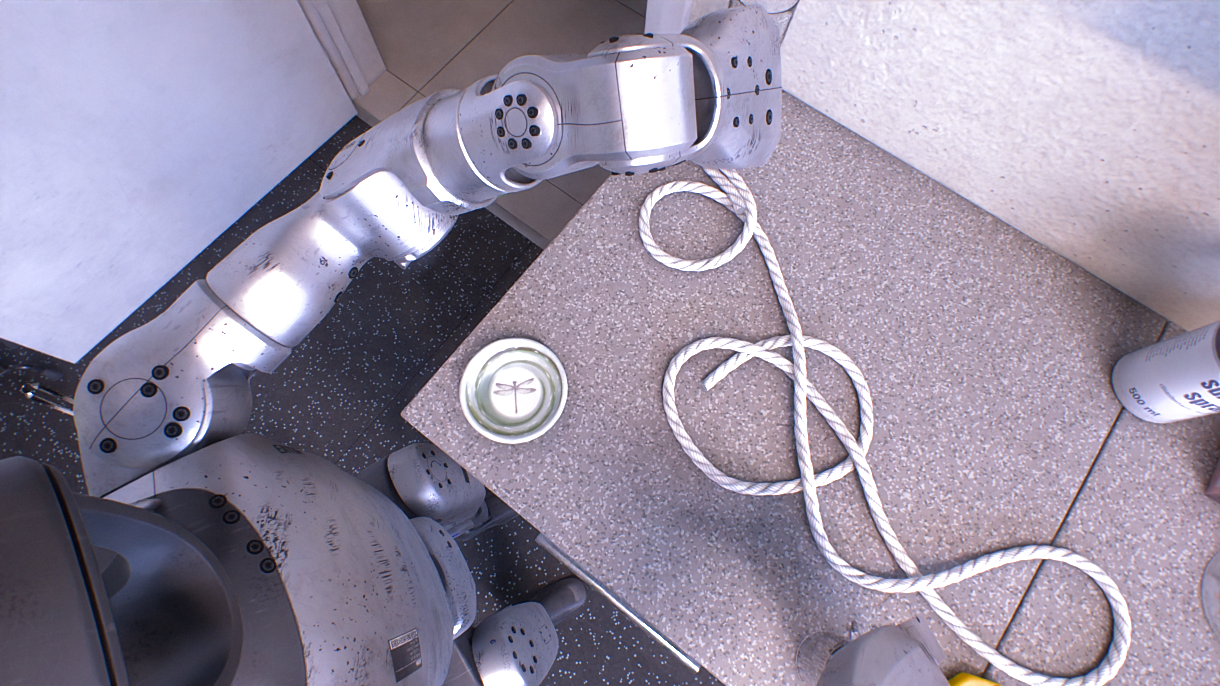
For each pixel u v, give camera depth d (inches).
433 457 31.47
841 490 22.00
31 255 50.28
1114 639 20.30
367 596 14.58
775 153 26.29
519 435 21.92
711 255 24.84
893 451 22.42
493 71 70.99
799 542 21.47
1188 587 20.98
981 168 24.11
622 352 23.60
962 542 21.45
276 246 14.70
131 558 10.18
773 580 21.09
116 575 10.40
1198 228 20.62
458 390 23.16
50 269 52.26
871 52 23.24
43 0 40.58
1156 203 20.86
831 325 23.91
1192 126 18.42
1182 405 20.87
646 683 51.73
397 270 63.36
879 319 23.98
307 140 65.59
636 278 24.54
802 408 22.22
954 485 22.04
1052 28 18.76
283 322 14.89
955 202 25.54
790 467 22.26
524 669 27.68
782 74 26.76
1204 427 22.65
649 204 25.09
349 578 14.38
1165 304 23.62
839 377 23.27
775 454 22.40
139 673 10.14
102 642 6.71
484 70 71.04
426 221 15.25
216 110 55.18
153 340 14.00
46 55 42.60
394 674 14.26
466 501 33.40
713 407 22.94
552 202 65.74
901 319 23.98
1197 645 20.44
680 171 26.04
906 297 24.26
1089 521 21.65
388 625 14.74
